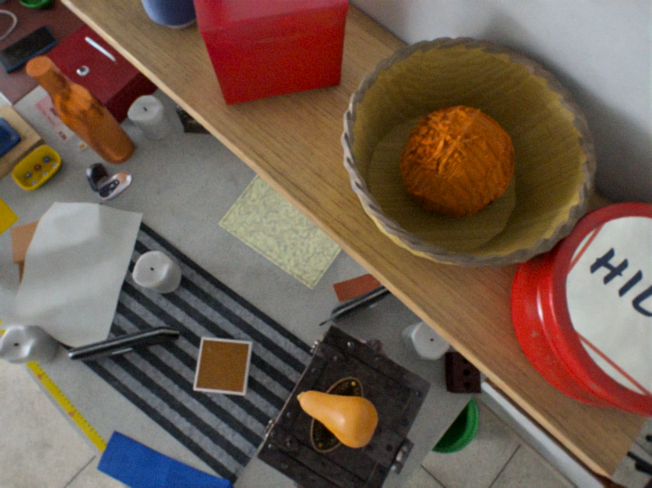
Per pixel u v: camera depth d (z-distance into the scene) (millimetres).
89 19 408
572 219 273
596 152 344
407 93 346
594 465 307
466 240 346
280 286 839
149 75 399
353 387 638
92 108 741
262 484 738
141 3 414
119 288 820
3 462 1443
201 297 825
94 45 875
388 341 813
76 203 864
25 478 1430
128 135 897
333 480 603
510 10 305
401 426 627
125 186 883
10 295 822
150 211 878
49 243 828
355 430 561
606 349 267
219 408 769
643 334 270
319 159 369
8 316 795
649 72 266
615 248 287
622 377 262
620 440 309
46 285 821
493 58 319
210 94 385
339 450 617
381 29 410
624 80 282
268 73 349
